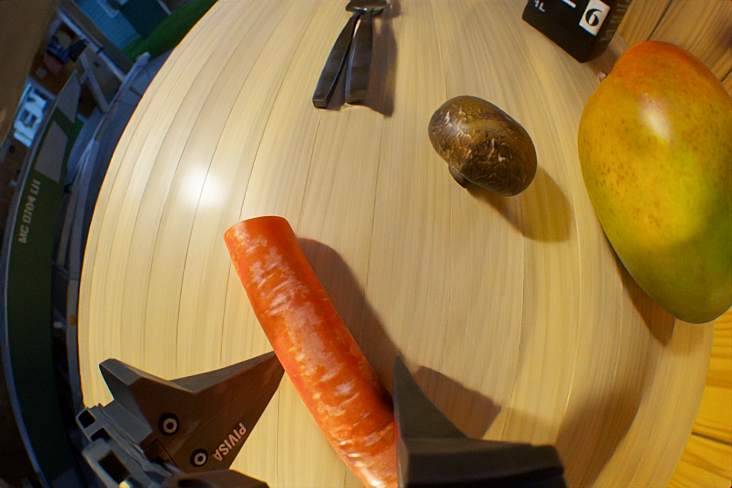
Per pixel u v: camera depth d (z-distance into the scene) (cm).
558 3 10.9
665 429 5.8
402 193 13.4
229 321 13.1
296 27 19.1
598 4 7.6
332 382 8.6
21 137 288.4
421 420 5.6
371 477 7.3
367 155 14.2
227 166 15.6
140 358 13.4
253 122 16.2
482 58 15.2
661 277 5.3
